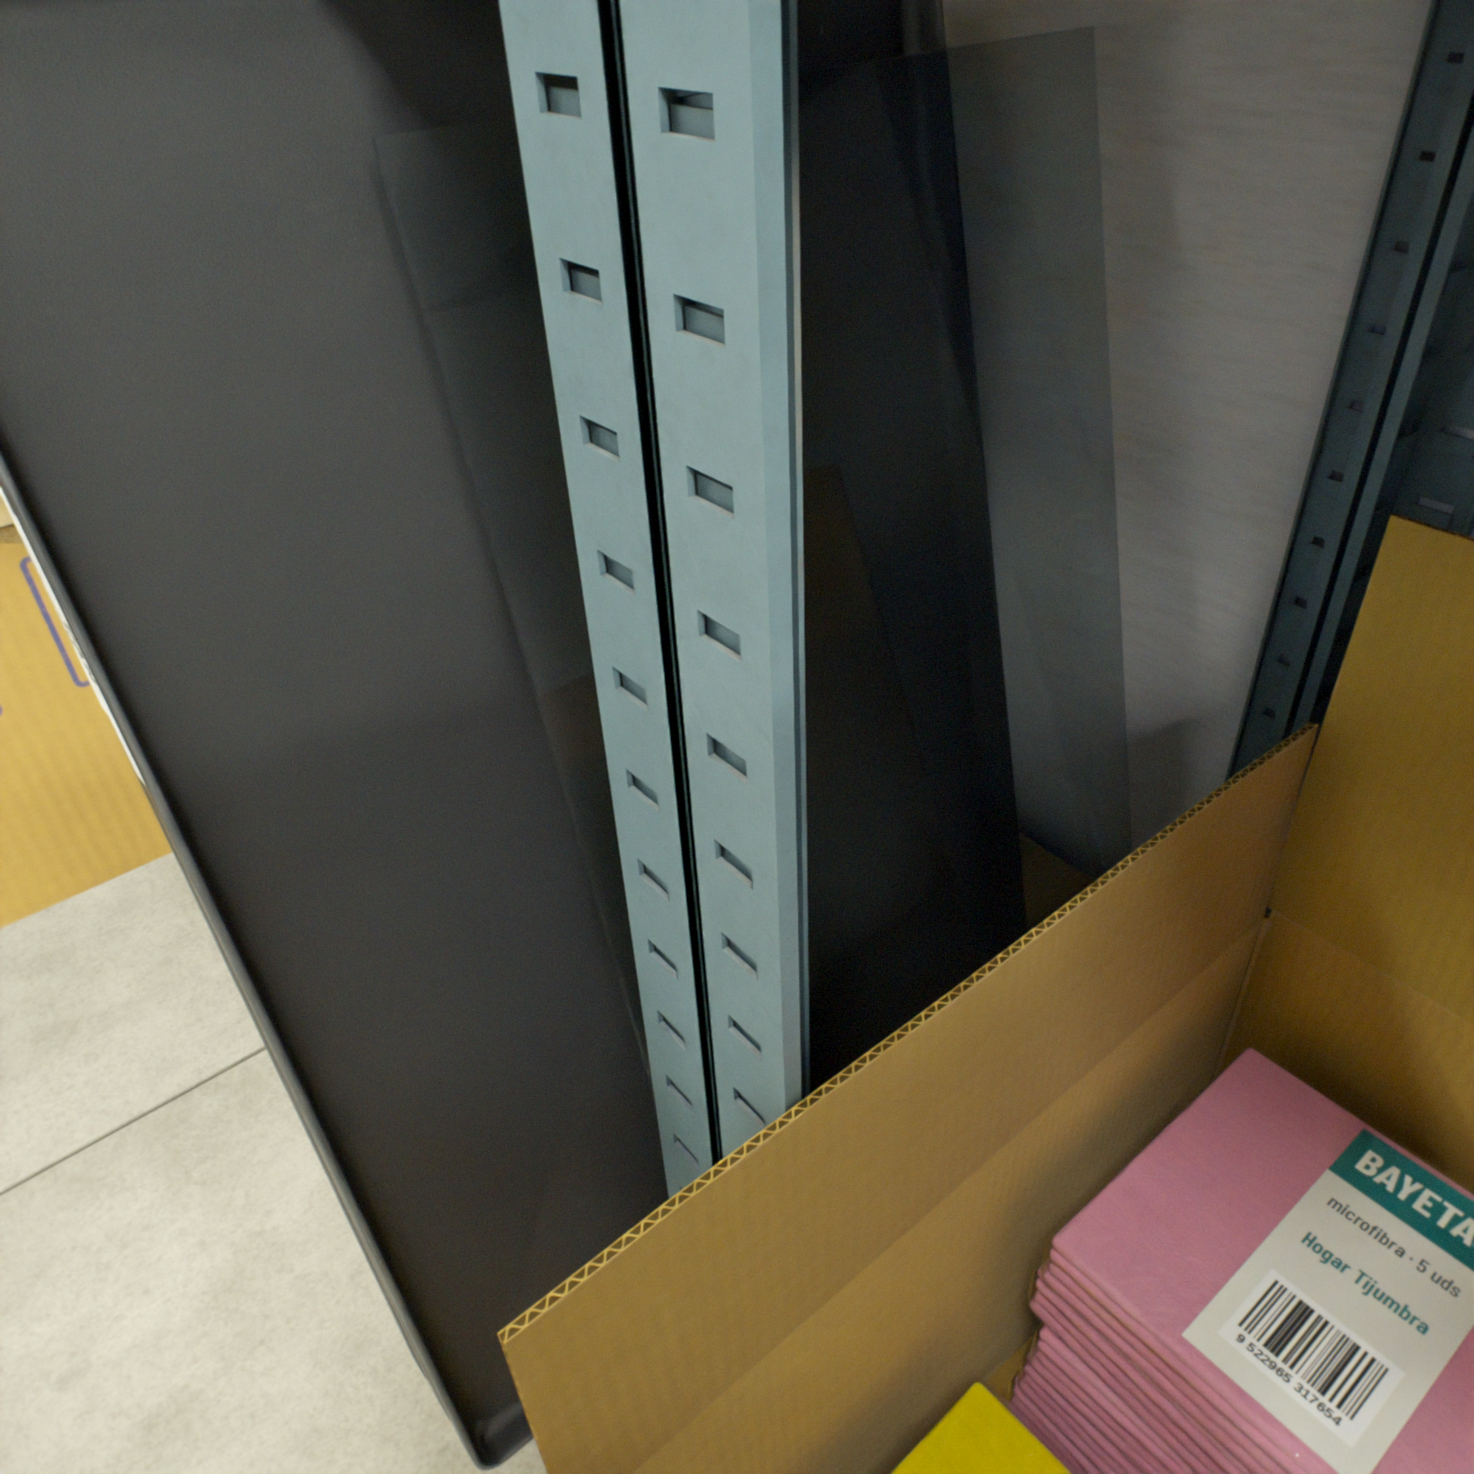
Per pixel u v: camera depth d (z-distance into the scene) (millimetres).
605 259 253
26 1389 805
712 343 236
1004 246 717
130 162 336
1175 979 542
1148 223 637
